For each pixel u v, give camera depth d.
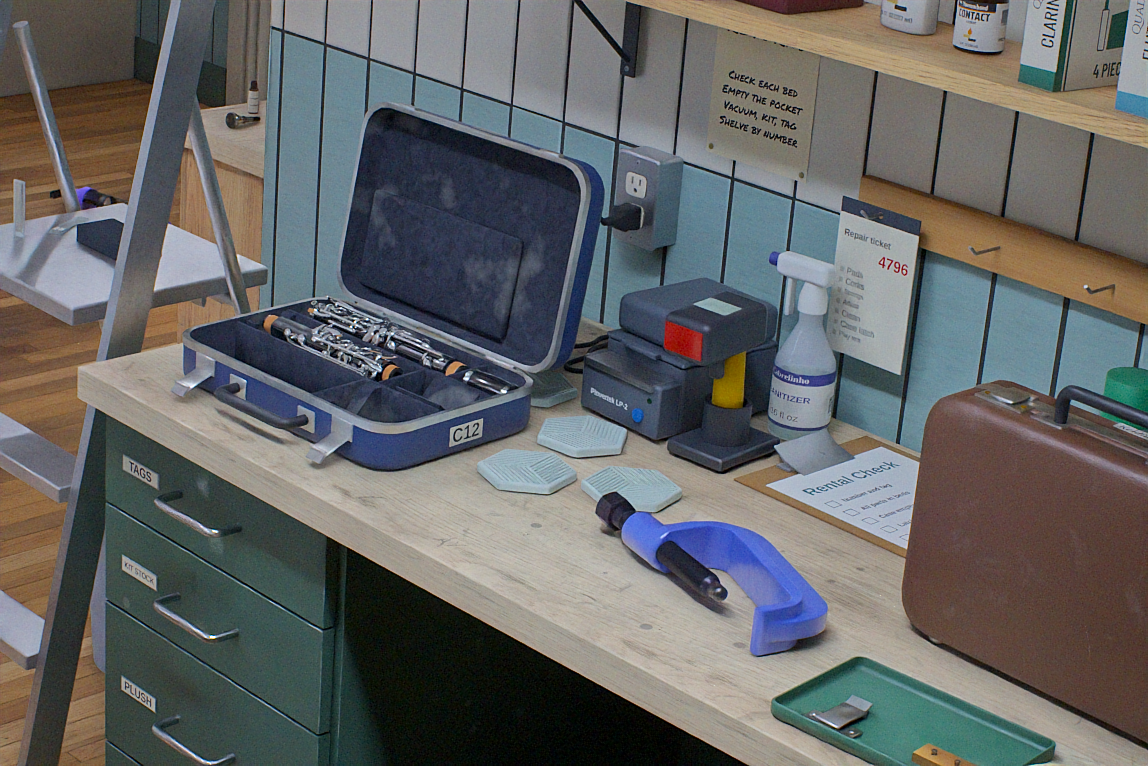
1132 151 2.427
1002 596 2.148
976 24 2.375
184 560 2.711
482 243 2.747
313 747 2.598
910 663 2.193
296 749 2.623
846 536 2.458
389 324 2.764
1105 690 2.079
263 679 2.642
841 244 2.684
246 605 2.637
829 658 2.190
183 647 2.750
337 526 2.434
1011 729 2.065
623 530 2.359
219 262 3.082
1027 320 2.567
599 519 2.449
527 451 2.578
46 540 4.276
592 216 2.627
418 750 2.698
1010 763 2.018
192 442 2.597
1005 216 2.560
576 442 2.612
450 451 2.572
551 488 2.496
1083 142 2.468
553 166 2.685
